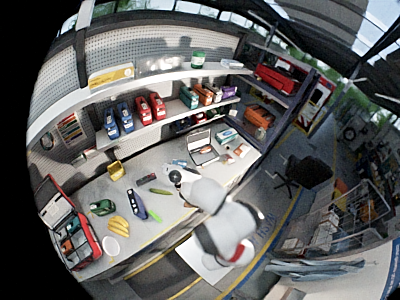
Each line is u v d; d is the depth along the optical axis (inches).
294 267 29.80
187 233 51.75
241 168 47.98
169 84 32.05
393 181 66.92
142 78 18.21
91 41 6.74
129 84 16.02
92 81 9.82
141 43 17.38
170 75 21.97
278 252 51.30
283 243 55.62
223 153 50.14
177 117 32.75
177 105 35.79
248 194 79.33
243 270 45.23
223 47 36.06
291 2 65.89
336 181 77.23
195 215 55.18
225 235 10.77
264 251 55.44
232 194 75.96
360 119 170.92
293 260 40.00
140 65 17.01
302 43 202.46
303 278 22.68
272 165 103.92
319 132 189.76
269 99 207.39
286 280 30.43
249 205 14.45
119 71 13.44
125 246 16.79
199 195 14.02
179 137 48.12
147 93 28.13
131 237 19.47
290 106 41.04
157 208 28.34
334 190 72.80
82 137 16.05
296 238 50.90
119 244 16.14
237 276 42.07
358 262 13.14
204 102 38.73
